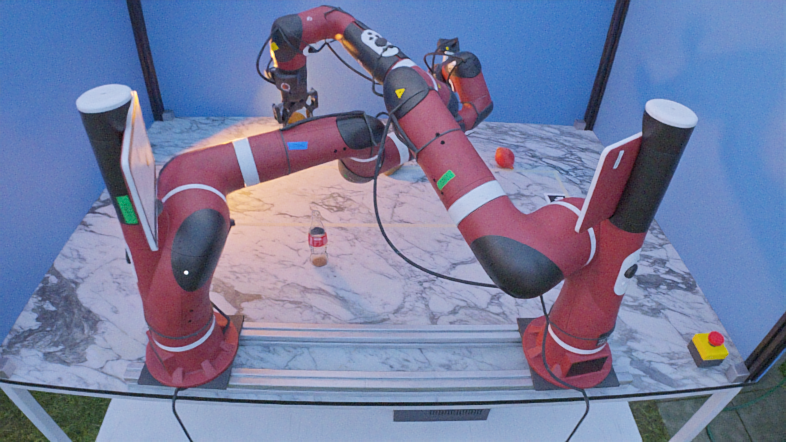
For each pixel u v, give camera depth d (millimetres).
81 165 1410
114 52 1570
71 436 1656
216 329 992
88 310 1147
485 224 794
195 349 941
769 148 1017
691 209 1335
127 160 600
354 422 1562
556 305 979
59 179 1295
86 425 1699
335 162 1725
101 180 1536
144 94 1831
